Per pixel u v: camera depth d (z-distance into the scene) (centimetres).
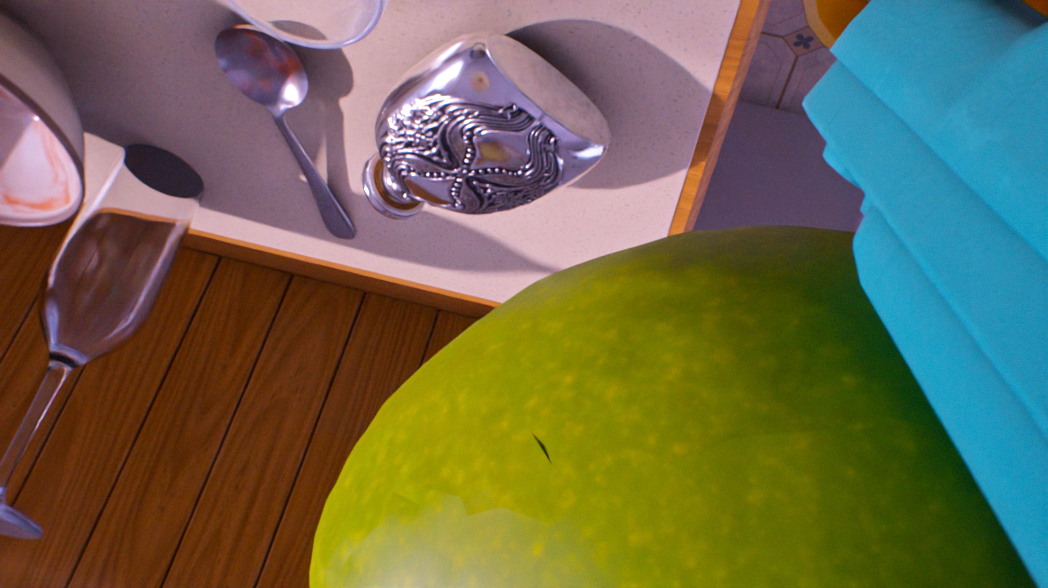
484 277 64.0
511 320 7.6
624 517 6.1
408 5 46.8
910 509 5.9
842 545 5.8
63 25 53.6
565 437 6.5
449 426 7.1
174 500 114.5
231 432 118.8
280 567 111.5
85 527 112.4
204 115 57.1
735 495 6.0
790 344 6.5
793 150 146.9
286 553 112.3
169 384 121.3
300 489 115.9
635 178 53.0
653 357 6.6
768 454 6.1
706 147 49.9
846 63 5.7
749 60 45.4
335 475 117.0
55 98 51.3
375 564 7.0
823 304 6.7
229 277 129.0
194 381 121.7
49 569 109.9
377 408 121.4
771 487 6.0
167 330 124.8
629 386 6.5
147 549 111.6
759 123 149.1
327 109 54.2
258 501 115.0
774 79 146.0
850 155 5.1
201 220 66.3
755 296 6.8
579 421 6.5
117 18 52.2
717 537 5.9
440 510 6.7
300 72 51.2
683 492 6.1
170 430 118.5
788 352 6.5
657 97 47.9
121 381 121.1
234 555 111.8
